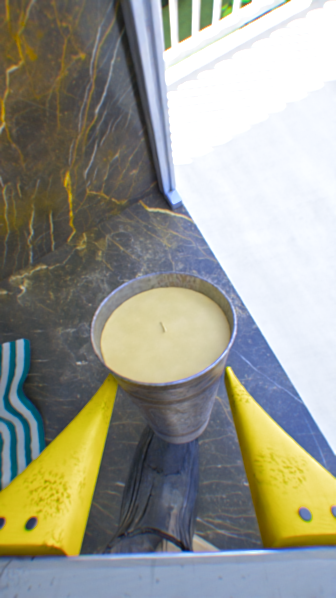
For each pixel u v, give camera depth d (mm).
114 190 338
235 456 352
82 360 374
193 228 384
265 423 133
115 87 214
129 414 364
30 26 153
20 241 331
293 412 353
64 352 376
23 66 169
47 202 294
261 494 107
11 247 333
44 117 206
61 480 110
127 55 196
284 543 93
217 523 345
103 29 173
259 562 79
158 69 199
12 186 250
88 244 390
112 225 391
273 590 73
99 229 391
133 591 74
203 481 351
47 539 92
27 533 93
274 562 79
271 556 81
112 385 170
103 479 357
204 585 75
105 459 360
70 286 385
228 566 78
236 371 362
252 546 340
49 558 94
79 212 341
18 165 233
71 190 297
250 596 73
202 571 78
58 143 234
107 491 356
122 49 191
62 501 103
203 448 355
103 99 218
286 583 75
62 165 259
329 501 99
